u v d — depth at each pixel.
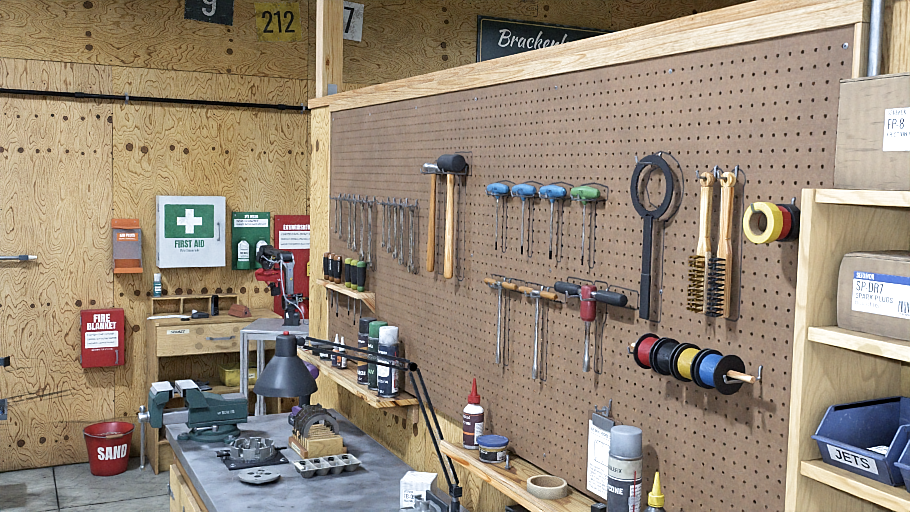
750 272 1.507
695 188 1.624
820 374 1.198
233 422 3.133
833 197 1.140
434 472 2.714
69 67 5.345
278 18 5.866
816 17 1.369
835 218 1.186
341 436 3.173
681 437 1.669
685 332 1.654
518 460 2.202
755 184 1.494
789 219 1.383
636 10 7.124
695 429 1.634
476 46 6.525
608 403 1.872
